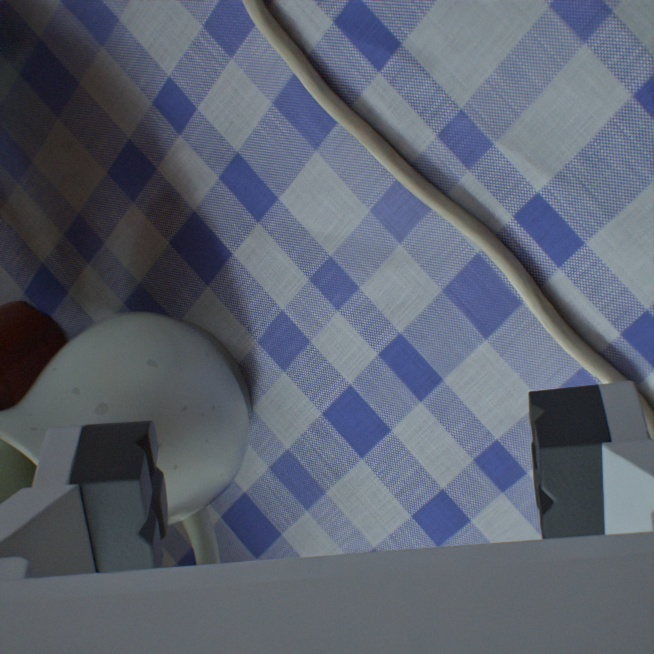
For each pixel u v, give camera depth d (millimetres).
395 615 195
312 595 199
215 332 589
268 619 196
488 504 549
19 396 614
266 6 515
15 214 624
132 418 550
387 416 559
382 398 557
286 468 597
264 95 532
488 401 531
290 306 563
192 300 589
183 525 643
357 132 510
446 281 521
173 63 549
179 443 556
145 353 561
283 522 610
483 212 502
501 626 192
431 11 484
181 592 202
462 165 500
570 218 486
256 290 569
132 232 592
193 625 197
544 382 516
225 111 544
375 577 201
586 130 471
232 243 567
